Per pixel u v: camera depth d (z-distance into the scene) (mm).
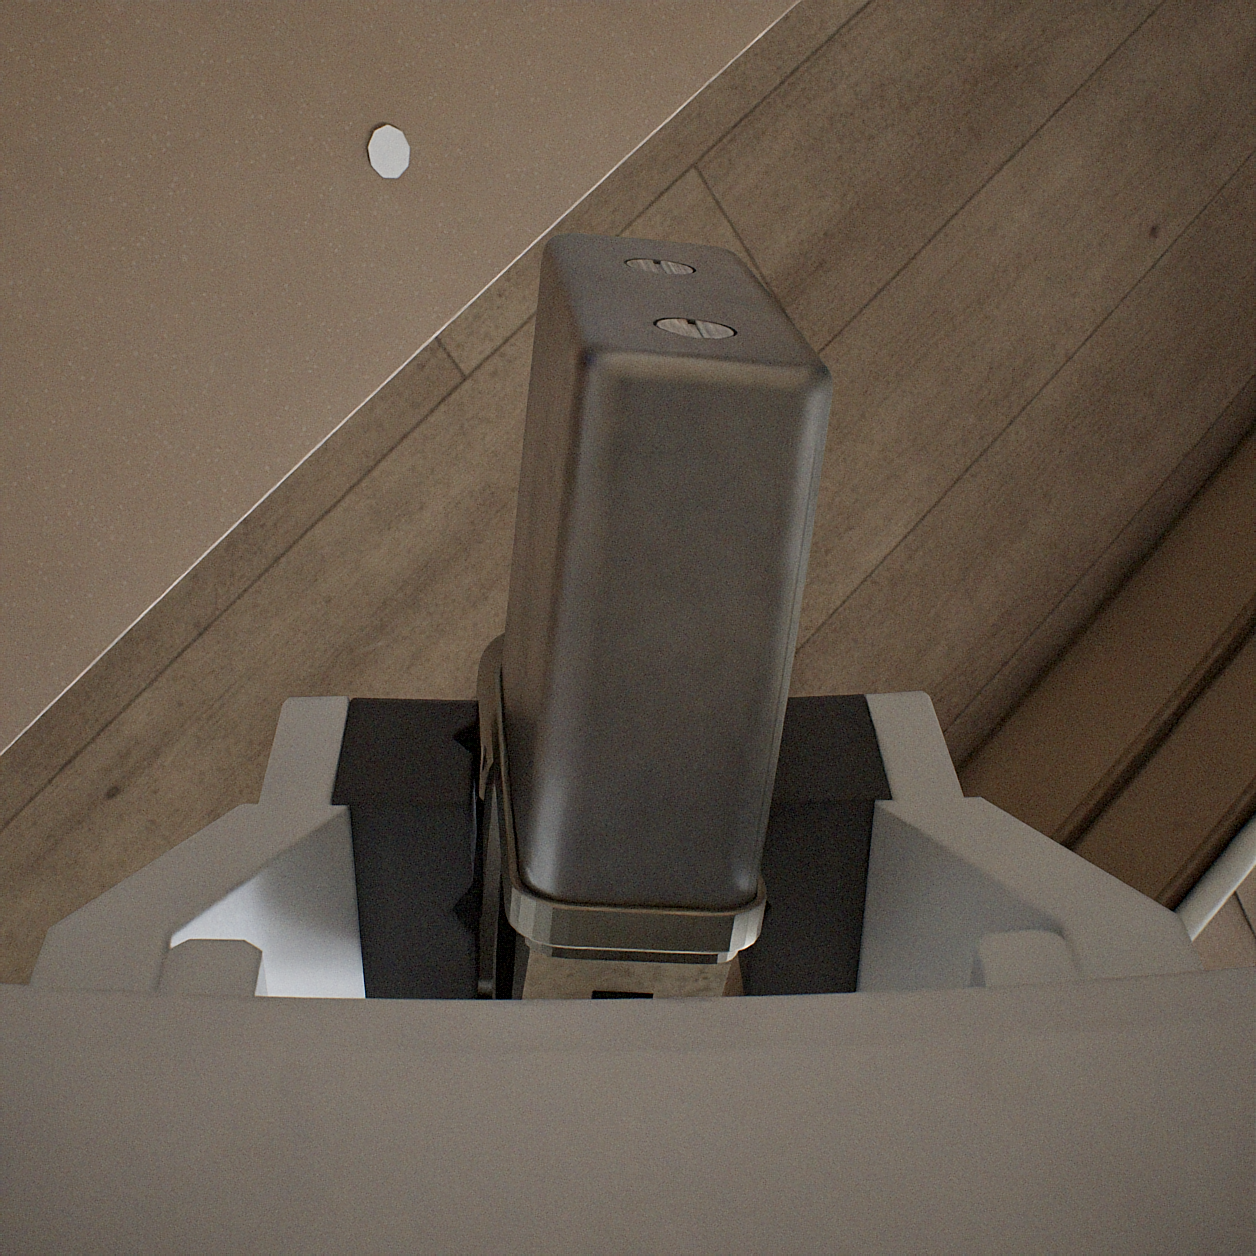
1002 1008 94
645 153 1278
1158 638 1592
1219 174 1590
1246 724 1493
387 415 1231
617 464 107
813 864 130
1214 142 1576
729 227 1331
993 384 1509
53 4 305
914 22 1367
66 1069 88
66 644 339
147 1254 77
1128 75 1499
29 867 1182
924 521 1510
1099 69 1479
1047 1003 94
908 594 1524
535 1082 88
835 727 137
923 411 1477
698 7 371
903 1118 85
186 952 109
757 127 1320
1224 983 95
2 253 313
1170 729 1537
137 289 328
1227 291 1637
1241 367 1676
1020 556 1582
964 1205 80
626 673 111
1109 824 1501
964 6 1388
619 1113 86
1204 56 1542
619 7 362
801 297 1382
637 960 117
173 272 330
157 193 325
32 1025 91
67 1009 93
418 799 128
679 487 108
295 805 127
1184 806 1471
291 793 128
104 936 110
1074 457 1585
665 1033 92
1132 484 1635
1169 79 1526
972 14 1394
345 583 1249
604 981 120
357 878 130
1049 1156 83
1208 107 1561
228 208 332
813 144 1350
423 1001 96
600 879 114
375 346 355
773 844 129
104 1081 87
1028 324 1512
